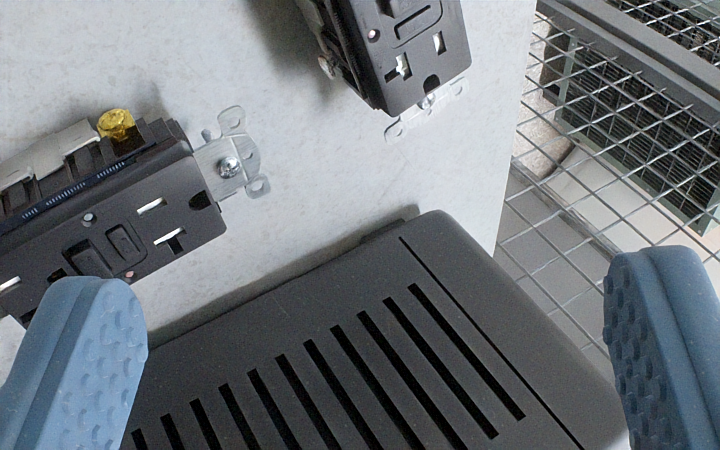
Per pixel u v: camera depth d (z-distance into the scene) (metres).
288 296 0.246
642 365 0.068
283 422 0.219
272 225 0.241
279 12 0.182
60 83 0.159
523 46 0.251
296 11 0.185
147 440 0.207
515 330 0.228
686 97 0.839
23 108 0.157
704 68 0.850
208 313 0.254
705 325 0.065
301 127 0.216
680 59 0.867
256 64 0.190
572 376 0.213
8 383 0.072
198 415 0.222
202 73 0.181
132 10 0.157
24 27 0.144
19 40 0.145
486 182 0.302
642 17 1.353
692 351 0.063
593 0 0.999
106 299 0.083
